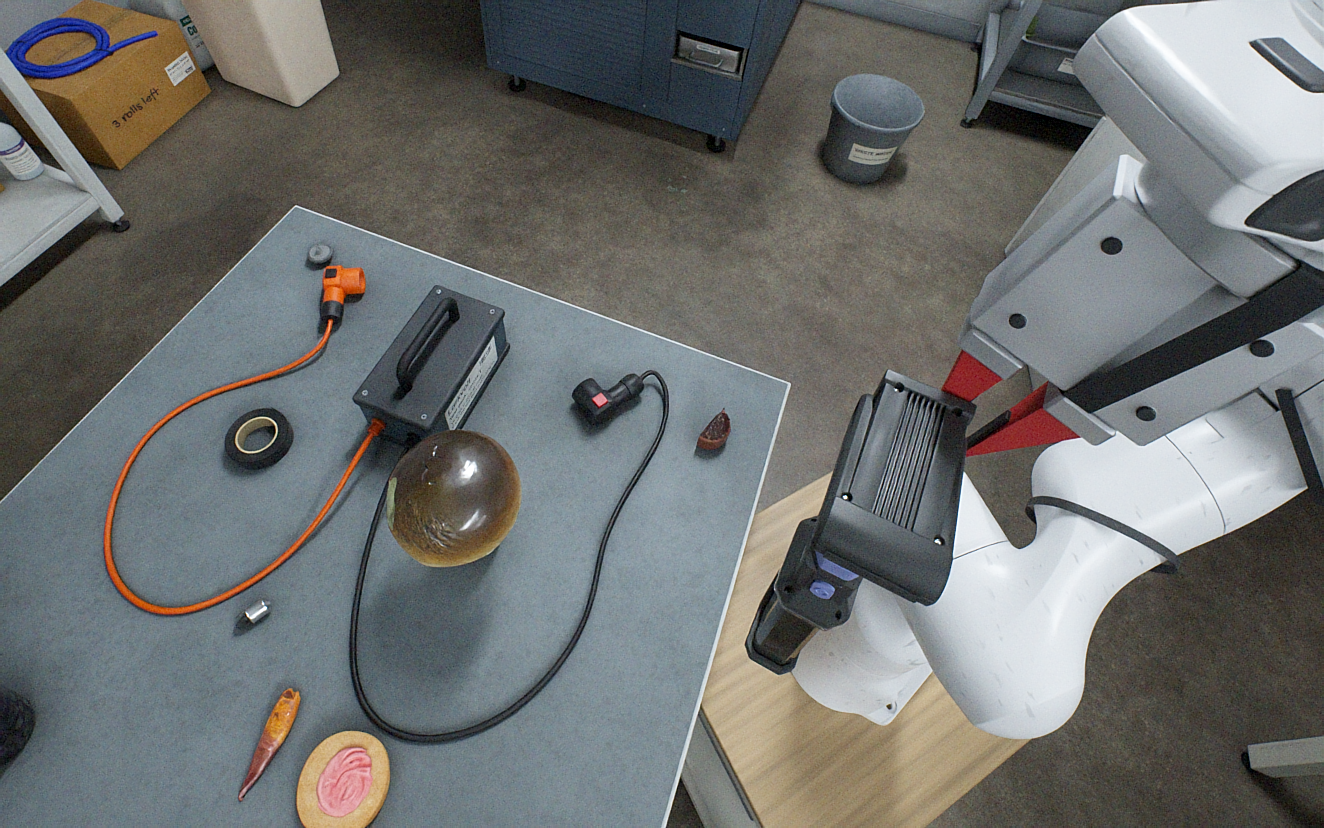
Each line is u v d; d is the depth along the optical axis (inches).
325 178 83.72
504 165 87.06
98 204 72.88
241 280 36.05
